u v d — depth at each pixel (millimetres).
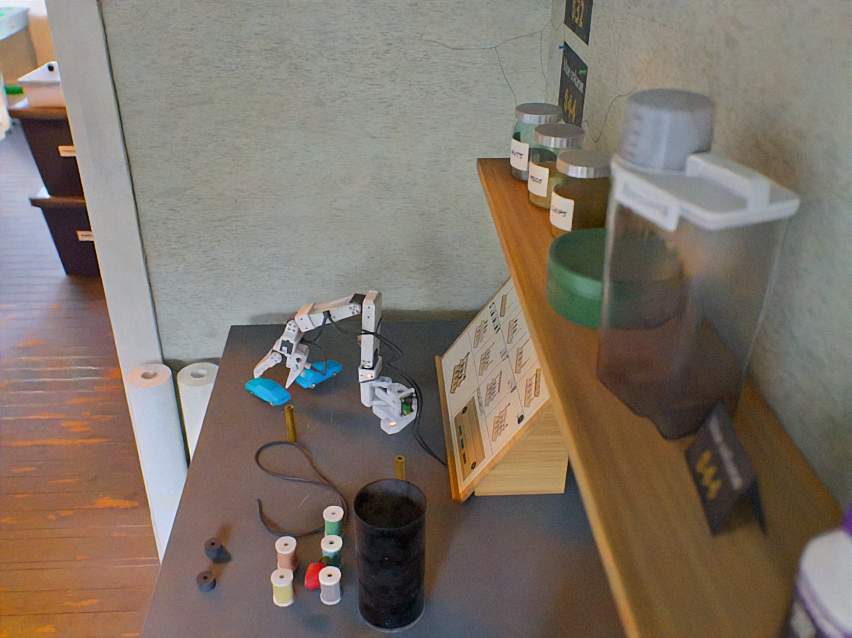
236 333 1897
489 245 1977
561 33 1628
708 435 687
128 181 1831
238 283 1991
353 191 1890
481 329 1682
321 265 1979
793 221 731
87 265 3987
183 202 1881
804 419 718
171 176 1849
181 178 1852
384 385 1595
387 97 1787
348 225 1931
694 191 653
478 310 2065
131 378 1979
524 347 1481
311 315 1536
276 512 1391
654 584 592
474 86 1785
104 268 1933
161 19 1682
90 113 1752
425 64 1756
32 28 6382
